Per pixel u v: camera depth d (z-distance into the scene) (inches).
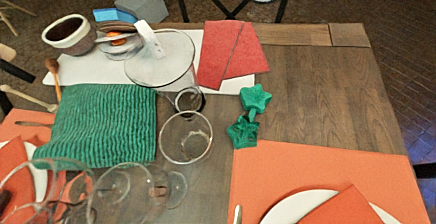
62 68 17.04
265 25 16.80
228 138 11.95
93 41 17.01
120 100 12.57
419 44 49.19
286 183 10.25
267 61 14.57
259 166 10.86
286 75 13.81
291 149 11.12
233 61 14.82
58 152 10.52
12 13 84.59
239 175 10.75
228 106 13.11
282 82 13.55
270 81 13.72
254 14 63.53
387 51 49.33
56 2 84.57
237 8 24.46
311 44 15.03
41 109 15.08
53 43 15.14
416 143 37.48
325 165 10.46
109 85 13.40
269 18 61.50
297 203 9.00
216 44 15.90
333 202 8.76
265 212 9.70
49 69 16.06
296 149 11.08
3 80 62.40
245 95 12.45
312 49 14.73
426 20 52.95
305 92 12.91
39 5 85.12
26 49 69.50
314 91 12.87
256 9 64.72
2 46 15.80
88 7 79.00
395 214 9.01
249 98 12.33
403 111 40.98
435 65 45.57
